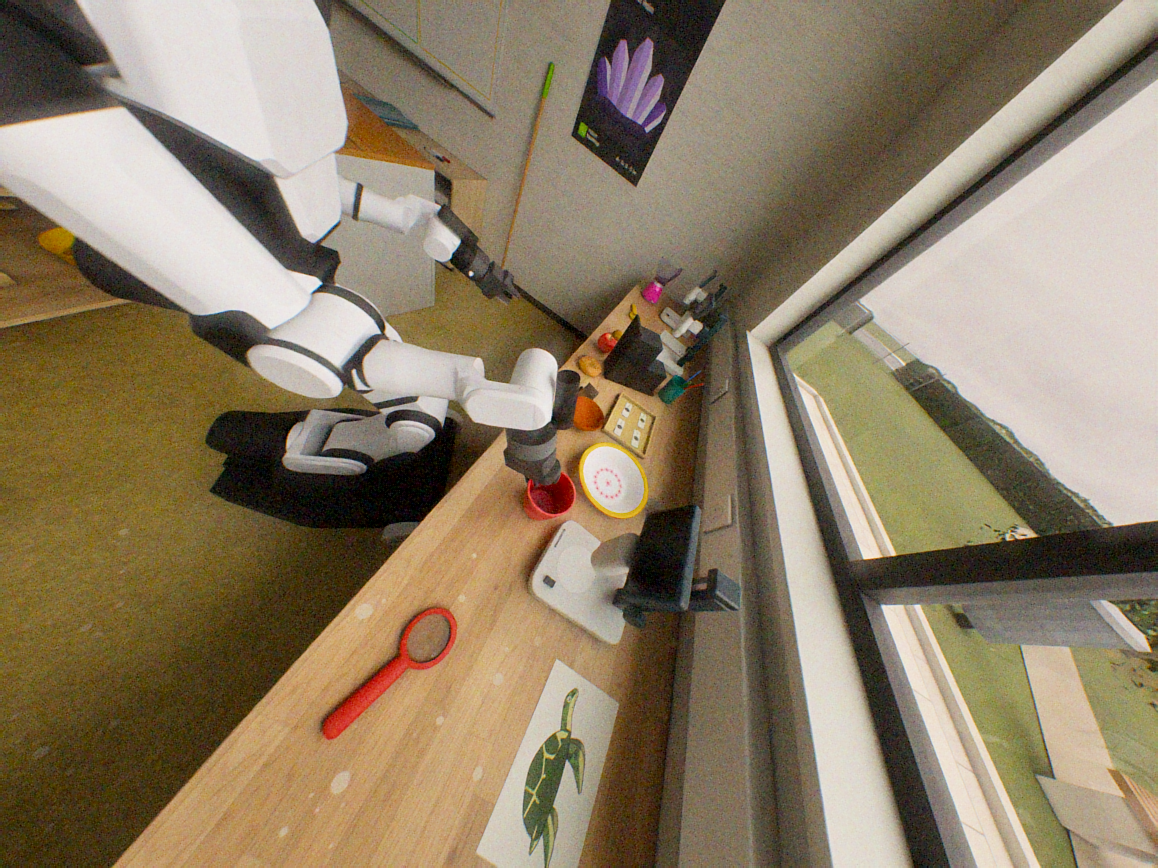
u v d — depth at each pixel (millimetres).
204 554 805
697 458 987
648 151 1459
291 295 274
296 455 774
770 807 319
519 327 2096
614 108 1402
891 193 906
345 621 383
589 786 403
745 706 372
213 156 259
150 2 186
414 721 362
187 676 685
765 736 361
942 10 944
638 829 402
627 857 381
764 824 307
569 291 2150
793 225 1441
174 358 1025
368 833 303
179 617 727
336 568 918
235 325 245
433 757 353
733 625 452
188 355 1050
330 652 362
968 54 977
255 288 247
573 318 2292
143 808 576
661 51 1229
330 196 389
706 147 1376
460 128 1715
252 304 249
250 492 805
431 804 332
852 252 958
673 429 1020
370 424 839
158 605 722
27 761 548
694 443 1033
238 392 1060
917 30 984
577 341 2359
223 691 697
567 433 768
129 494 801
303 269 425
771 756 351
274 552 873
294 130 291
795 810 310
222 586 788
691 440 1034
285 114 276
